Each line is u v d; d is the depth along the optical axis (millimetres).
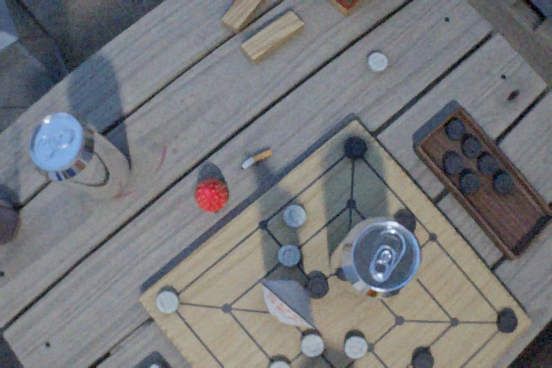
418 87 543
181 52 554
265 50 538
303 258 485
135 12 1060
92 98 542
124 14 1059
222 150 527
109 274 497
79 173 407
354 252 367
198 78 546
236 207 513
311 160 507
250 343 466
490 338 464
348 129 515
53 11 1066
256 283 480
